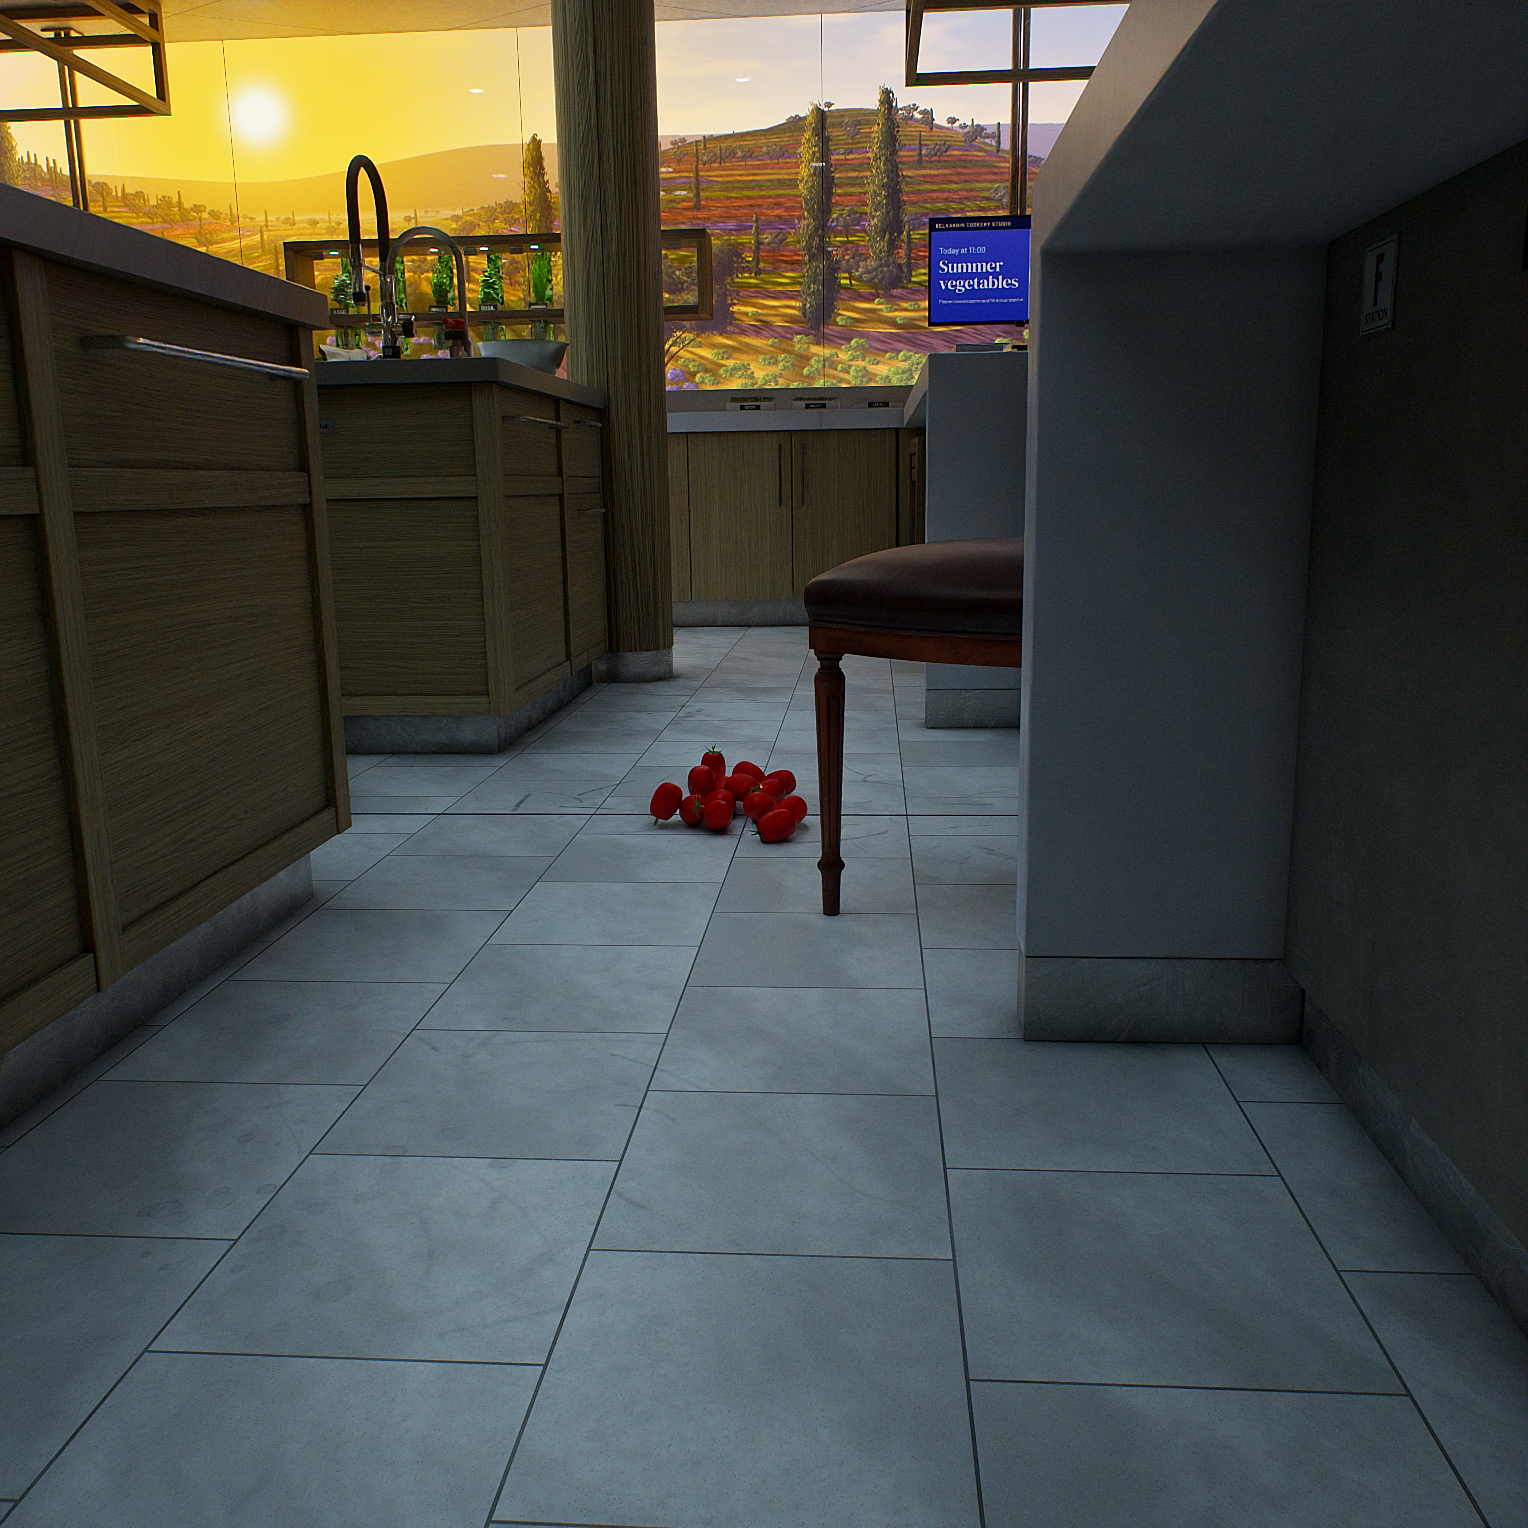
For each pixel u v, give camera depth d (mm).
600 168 4025
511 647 3152
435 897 2094
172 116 6087
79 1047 1483
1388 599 1175
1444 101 832
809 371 6097
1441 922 1067
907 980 1712
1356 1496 836
